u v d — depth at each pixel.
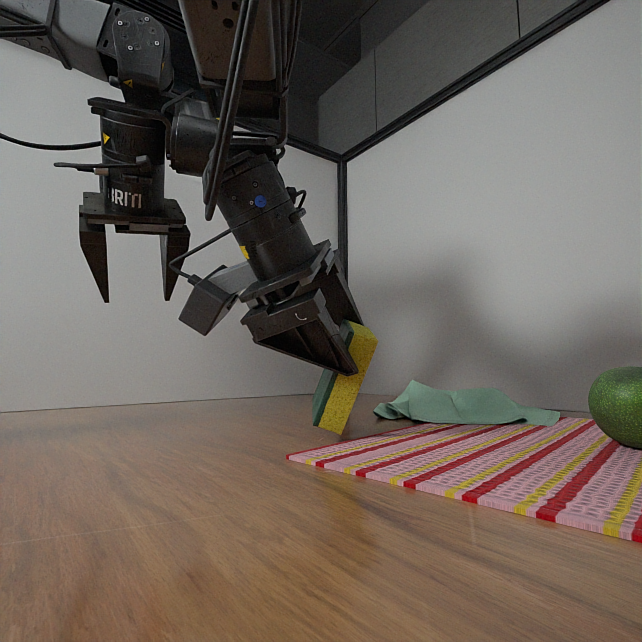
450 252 0.848
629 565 0.156
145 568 0.155
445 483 0.252
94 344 0.749
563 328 0.662
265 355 0.961
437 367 0.857
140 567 0.156
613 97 0.624
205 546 0.174
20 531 0.190
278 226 0.346
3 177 0.689
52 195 0.729
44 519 0.205
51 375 0.705
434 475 0.270
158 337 0.818
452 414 0.521
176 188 0.866
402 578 0.147
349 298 0.434
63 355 0.718
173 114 0.445
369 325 1.033
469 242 0.813
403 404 0.586
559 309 0.669
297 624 0.122
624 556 0.163
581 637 0.115
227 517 0.206
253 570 0.154
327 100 1.964
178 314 0.846
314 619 0.124
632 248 0.593
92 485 0.262
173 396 0.826
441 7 1.436
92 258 0.442
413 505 0.223
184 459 0.332
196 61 0.282
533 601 0.133
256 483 0.265
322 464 0.304
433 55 1.453
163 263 0.500
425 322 0.890
